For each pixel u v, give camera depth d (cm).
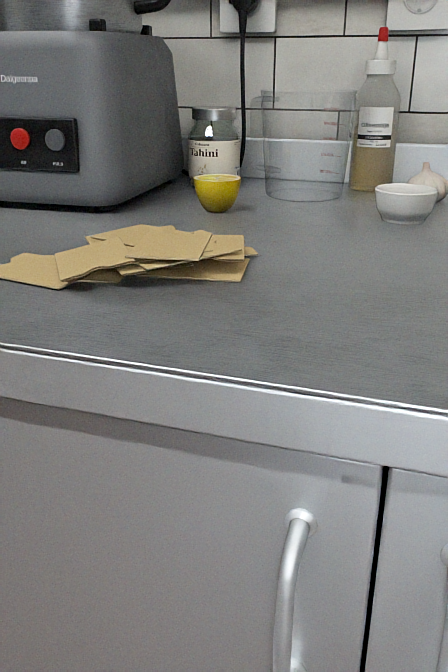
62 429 44.0
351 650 43.1
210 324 44.8
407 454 35.4
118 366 39.7
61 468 45.4
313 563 41.4
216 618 46.0
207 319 45.7
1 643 55.5
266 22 92.7
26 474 46.8
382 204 72.3
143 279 54.1
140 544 45.7
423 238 66.7
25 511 48.3
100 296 50.2
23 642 54.4
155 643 49.1
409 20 86.9
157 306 48.1
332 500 39.1
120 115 75.1
